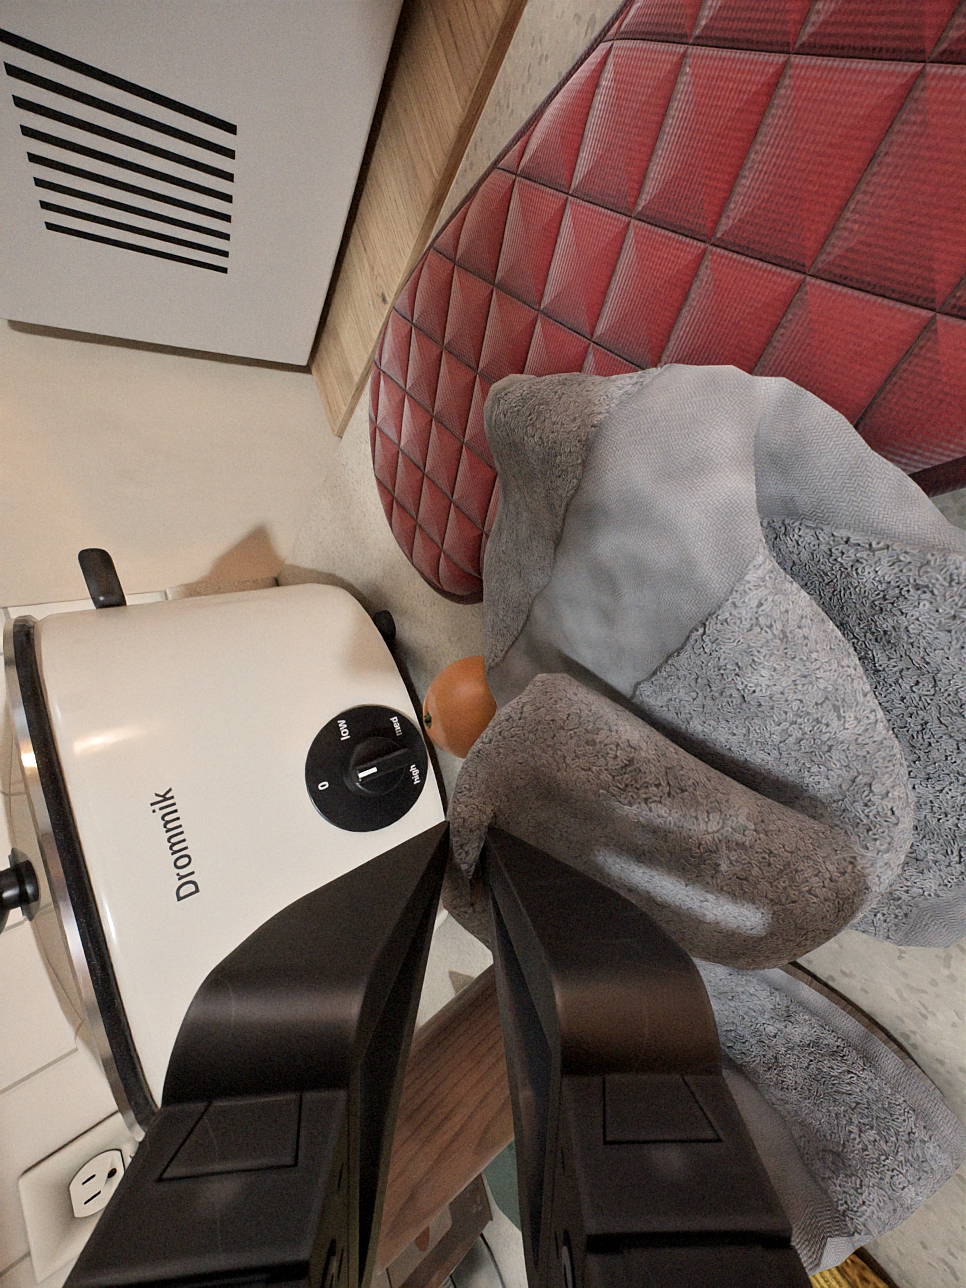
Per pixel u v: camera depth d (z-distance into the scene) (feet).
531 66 0.537
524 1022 0.307
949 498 0.355
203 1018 0.192
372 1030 0.218
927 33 0.263
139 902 0.740
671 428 0.317
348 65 1.186
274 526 1.941
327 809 0.889
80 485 1.651
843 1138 0.469
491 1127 0.627
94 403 1.723
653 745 0.375
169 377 1.863
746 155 0.327
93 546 1.632
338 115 1.263
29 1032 1.349
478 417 0.583
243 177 1.324
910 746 0.367
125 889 0.734
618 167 0.392
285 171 1.337
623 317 0.412
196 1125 0.182
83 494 1.650
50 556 1.573
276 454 2.008
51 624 0.887
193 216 1.375
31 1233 1.289
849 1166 0.457
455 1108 0.616
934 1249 0.499
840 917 0.335
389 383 0.721
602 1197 0.166
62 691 0.786
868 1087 0.463
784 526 0.340
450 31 1.100
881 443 0.310
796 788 0.371
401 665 1.148
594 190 0.410
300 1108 0.190
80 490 1.648
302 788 0.877
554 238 0.449
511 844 0.373
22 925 1.375
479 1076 0.639
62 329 1.725
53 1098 1.351
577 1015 0.200
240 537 1.867
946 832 0.382
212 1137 0.177
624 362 0.420
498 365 0.537
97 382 1.741
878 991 0.473
